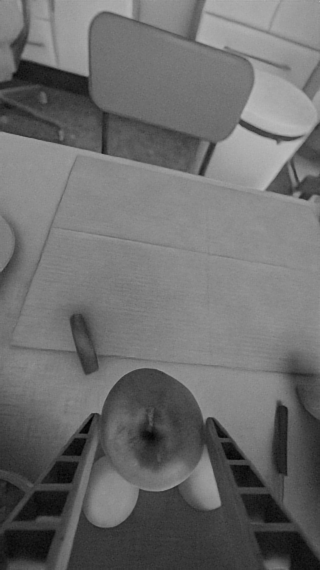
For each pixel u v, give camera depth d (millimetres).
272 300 310
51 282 260
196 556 187
